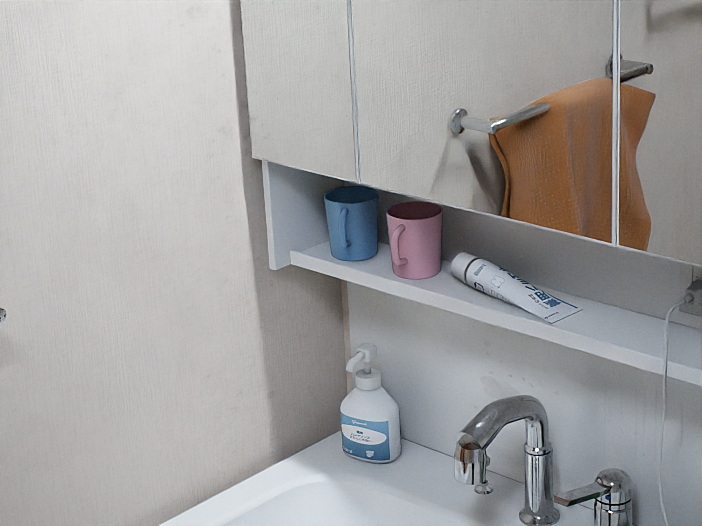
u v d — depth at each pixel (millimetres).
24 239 1868
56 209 1893
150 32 1940
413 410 2249
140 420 2062
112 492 2052
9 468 1923
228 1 2020
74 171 1900
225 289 2123
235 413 2187
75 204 1912
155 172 1992
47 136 1861
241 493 2157
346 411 2208
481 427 1910
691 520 1963
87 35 1872
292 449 2287
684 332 1856
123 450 2051
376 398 2191
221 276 2113
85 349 1970
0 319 1775
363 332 2272
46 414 1947
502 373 2109
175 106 1993
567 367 2028
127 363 2025
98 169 1926
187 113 2010
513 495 2115
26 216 1863
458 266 2007
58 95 1860
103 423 2017
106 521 2055
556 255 1981
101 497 2041
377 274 2054
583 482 2067
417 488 2146
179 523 2092
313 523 2187
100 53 1892
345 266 2086
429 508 2103
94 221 1938
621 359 1813
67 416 1972
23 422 1924
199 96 2019
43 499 1972
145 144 1971
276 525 2155
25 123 1835
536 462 2014
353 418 2203
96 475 2027
